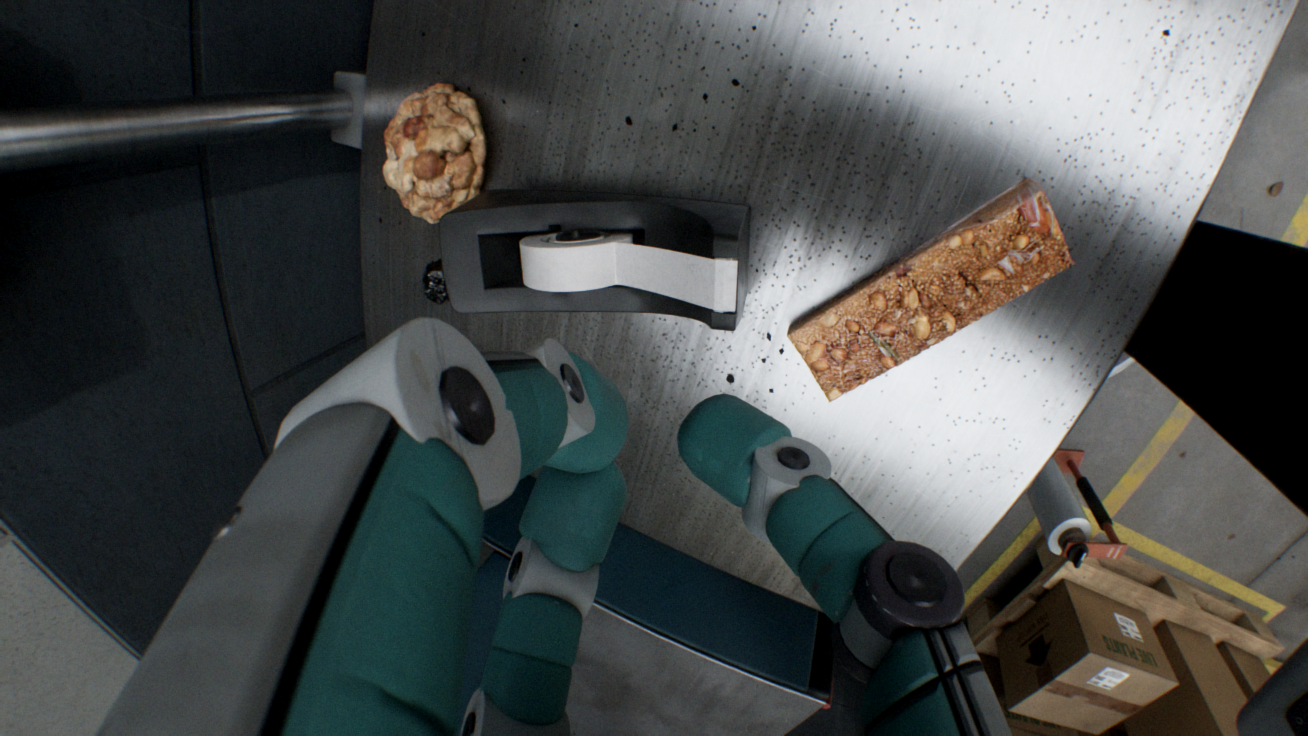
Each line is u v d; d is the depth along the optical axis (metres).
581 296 0.219
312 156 0.322
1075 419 0.203
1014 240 0.172
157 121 0.155
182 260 0.239
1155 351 0.443
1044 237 0.167
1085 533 0.740
